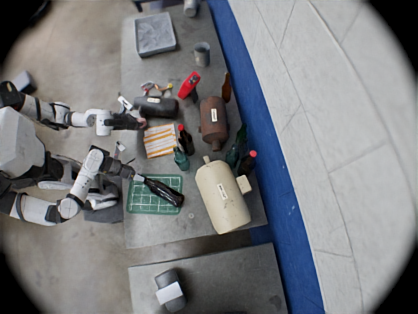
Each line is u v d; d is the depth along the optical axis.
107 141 2.115
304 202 0.619
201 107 1.094
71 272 1.691
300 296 0.749
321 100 0.441
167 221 1.011
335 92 0.387
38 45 2.767
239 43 1.008
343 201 0.422
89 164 0.827
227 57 1.370
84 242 1.780
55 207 0.683
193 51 1.379
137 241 0.984
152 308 0.879
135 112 1.232
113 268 1.699
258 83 0.849
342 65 0.348
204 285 0.907
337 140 0.411
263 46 0.709
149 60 1.370
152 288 0.909
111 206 1.715
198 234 0.984
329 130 0.433
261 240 1.334
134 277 0.928
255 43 0.782
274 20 0.575
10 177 0.648
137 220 1.018
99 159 0.865
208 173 0.886
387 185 0.294
